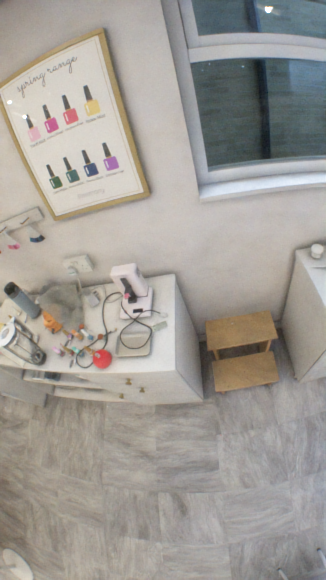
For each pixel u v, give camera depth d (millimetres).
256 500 768
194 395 1101
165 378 822
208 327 1241
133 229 923
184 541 575
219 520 690
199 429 1193
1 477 721
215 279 1191
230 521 676
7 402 1323
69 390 1372
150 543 553
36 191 733
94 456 1053
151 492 867
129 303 923
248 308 1425
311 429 1048
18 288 891
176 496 844
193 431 1186
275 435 1079
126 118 589
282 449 998
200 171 869
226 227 957
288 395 1262
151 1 338
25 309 932
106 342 852
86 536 522
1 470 777
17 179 678
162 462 1034
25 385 1224
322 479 769
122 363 778
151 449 1107
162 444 1132
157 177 772
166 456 1066
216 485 886
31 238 840
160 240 978
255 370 1228
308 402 1191
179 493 860
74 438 1149
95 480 908
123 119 589
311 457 906
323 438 979
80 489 834
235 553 474
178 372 814
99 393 1354
